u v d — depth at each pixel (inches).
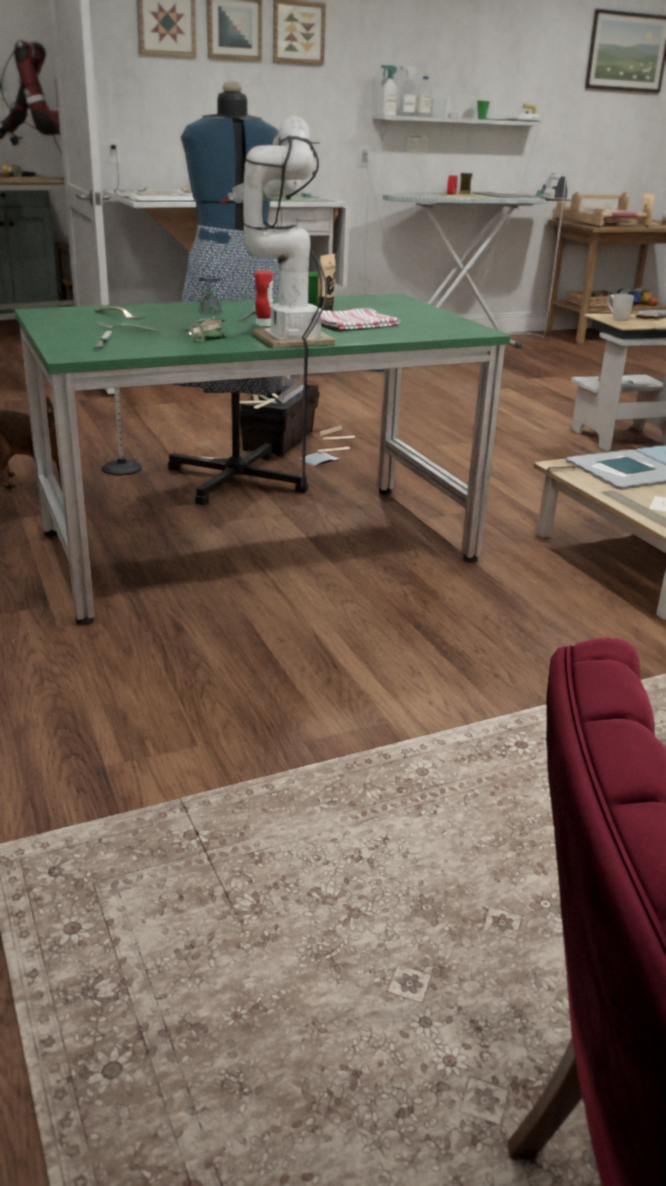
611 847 28.24
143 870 71.79
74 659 98.89
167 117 201.05
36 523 130.17
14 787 80.16
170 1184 50.75
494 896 70.64
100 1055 57.57
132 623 106.18
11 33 236.37
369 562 122.78
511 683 97.81
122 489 142.72
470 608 112.36
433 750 86.64
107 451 157.96
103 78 193.07
